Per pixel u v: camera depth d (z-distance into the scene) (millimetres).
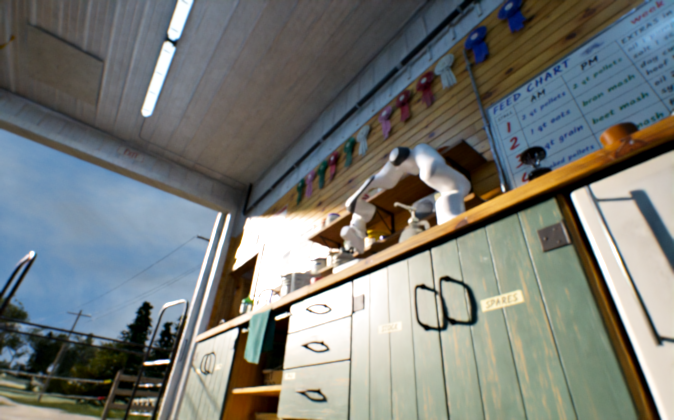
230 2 3059
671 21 1275
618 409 570
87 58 3553
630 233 655
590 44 1527
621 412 566
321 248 2862
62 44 3422
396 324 1059
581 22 1626
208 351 2407
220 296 4607
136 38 3368
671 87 1194
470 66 2170
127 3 3092
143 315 44523
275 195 4405
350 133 3264
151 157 4838
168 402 3927
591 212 728
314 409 1219
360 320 1206
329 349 1285
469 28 2348
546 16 1824
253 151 4780
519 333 751
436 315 952
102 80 3815
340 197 2941
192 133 4512
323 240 2551
